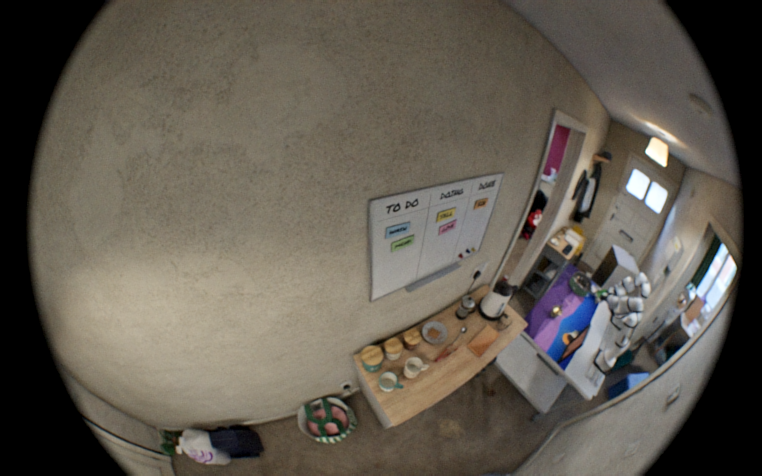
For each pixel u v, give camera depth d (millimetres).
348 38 327
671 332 976
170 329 417
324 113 397
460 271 1106
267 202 435
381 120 467
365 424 1275
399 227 669
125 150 193
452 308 1260
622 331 687
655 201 1460
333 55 336
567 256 1796
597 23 219
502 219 1056
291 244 521
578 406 1081
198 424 789
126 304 293
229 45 229
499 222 1054
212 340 529
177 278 381
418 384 881
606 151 1800
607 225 2343
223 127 308
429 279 922
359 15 304
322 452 1027
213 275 439
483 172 759
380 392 846
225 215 394
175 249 352
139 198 254
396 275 805
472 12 382
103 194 182
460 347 1044
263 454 888
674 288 608
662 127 574
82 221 144
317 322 741
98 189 168
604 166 2190
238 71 267
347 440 1145
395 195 594
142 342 357
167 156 264
